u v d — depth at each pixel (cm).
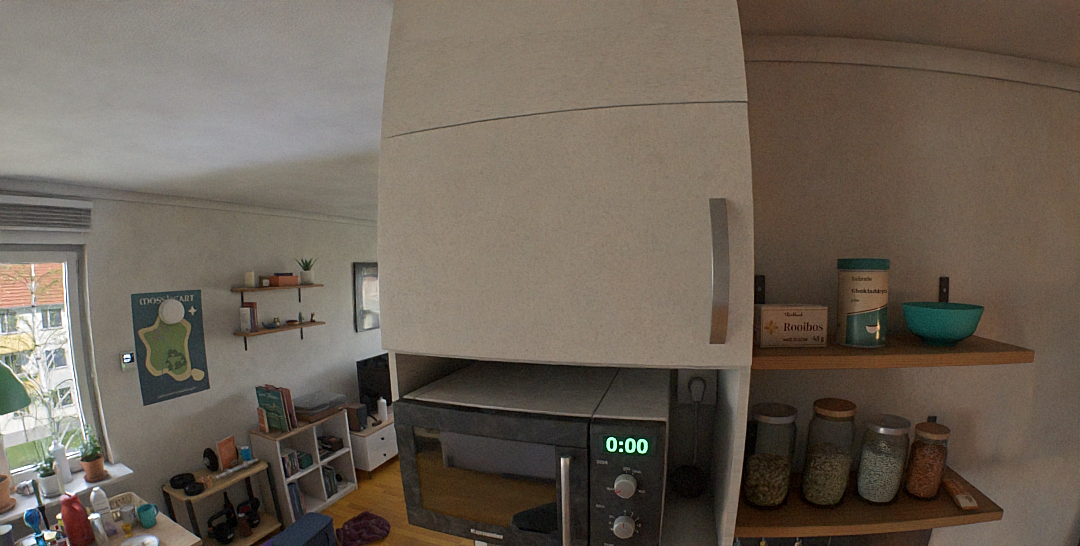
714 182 54.2
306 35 73.0
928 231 76.3
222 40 66.7
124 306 172.1
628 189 57.0
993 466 73.6
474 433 62.9
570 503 59.9
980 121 70.7
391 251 66.4
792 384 85.8
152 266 189.9
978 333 74.2
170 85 78.6
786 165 83.4
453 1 61.9
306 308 322.8
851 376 82.5
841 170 80.5
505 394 71.8
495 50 60.7
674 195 55.6
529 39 59.3
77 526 102.2
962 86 71.1
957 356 57.1
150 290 188.8
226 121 110.0
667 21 54.3
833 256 82.2
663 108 55.1
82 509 107.0
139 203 178.9
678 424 92.3
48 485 111.6
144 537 120.3
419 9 63.6
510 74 60.3
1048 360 69.0
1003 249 71.4
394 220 66.0
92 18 45.3
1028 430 70.8
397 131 65.5
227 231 244.5
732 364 55.1
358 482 337.4
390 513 293.6
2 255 108.4
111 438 157.7
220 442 214.3
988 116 70.0
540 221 60.1
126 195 169.6
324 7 64.6
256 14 61.4
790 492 77.7
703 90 54.0
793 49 79.8
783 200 84.1
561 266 59.8
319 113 118.0
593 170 57.9
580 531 59.9
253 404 264.1
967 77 70.5
